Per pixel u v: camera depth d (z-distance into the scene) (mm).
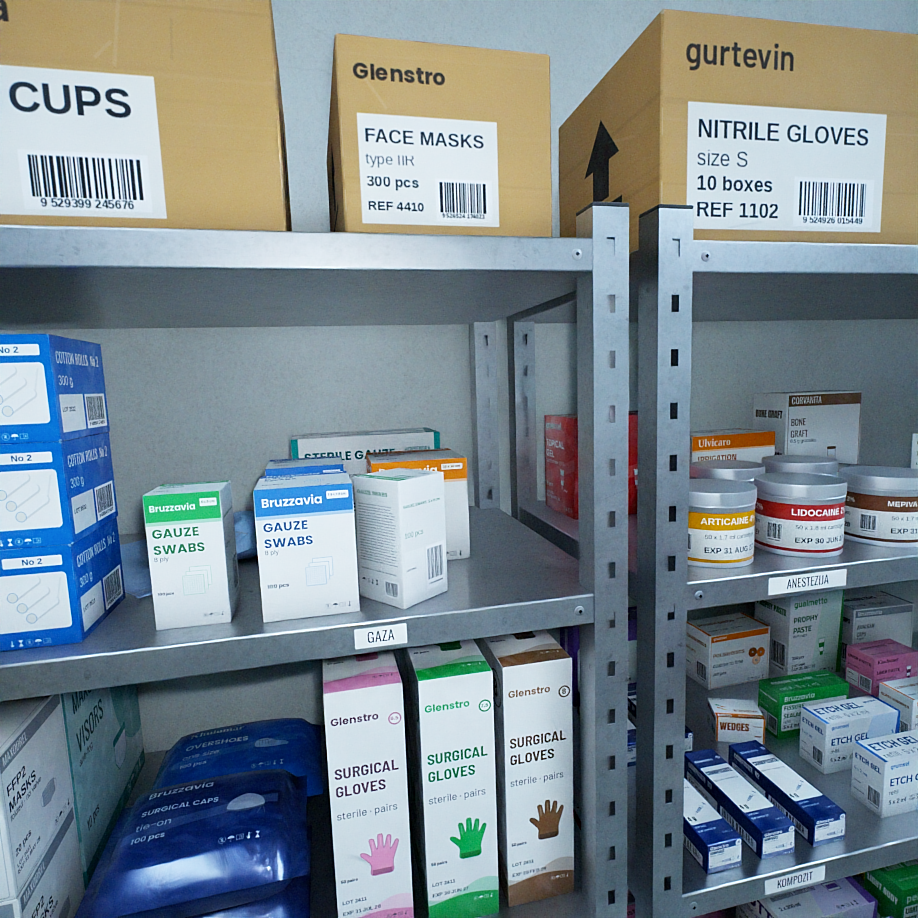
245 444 927
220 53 509
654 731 599
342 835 575
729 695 1029
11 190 486
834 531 651
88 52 487
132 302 611
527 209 567
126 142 501
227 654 496
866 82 644
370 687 564
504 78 548
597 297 530
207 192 519
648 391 570
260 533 514
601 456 550
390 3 899
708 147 616
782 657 1073
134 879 534
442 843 598
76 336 856
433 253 495
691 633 1083
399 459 686
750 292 698
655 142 614
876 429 1198
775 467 823
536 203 569
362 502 563
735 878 655
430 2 911
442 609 541
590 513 563
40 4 475
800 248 574
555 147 982
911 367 1199
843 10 1071
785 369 1133
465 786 596
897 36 644
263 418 928
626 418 551
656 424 560
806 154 639
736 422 1122
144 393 886
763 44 614
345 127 520
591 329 537
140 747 882
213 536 516
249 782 645
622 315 538
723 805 739
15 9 472
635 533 782
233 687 967
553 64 965
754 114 622
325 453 784
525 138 559
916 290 732
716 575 607
